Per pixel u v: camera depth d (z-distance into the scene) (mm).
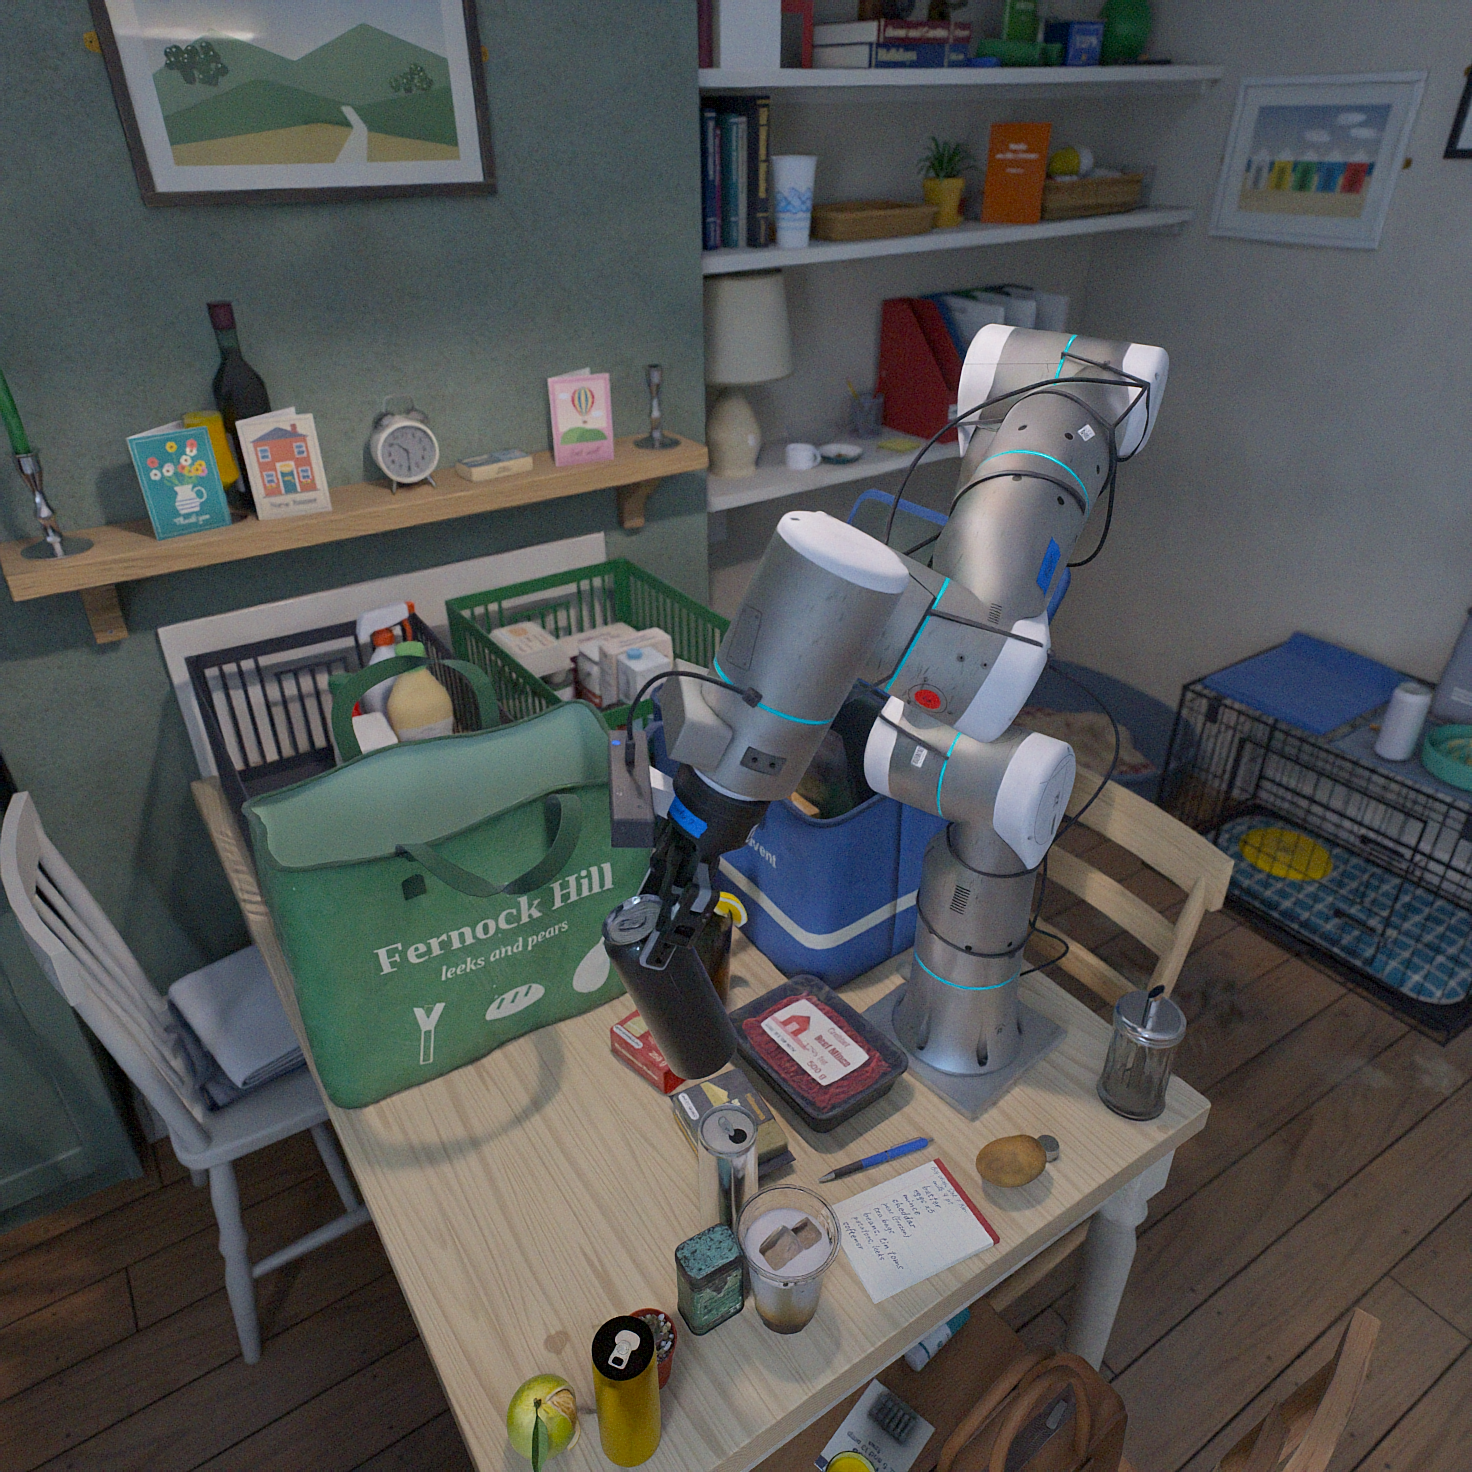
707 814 796
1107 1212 1346
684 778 804
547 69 1721
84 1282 1882
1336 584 2723
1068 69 2351
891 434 2730
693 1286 985
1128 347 1008
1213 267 2757
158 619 1739
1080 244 2997
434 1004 1233
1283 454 2741
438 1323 1036
